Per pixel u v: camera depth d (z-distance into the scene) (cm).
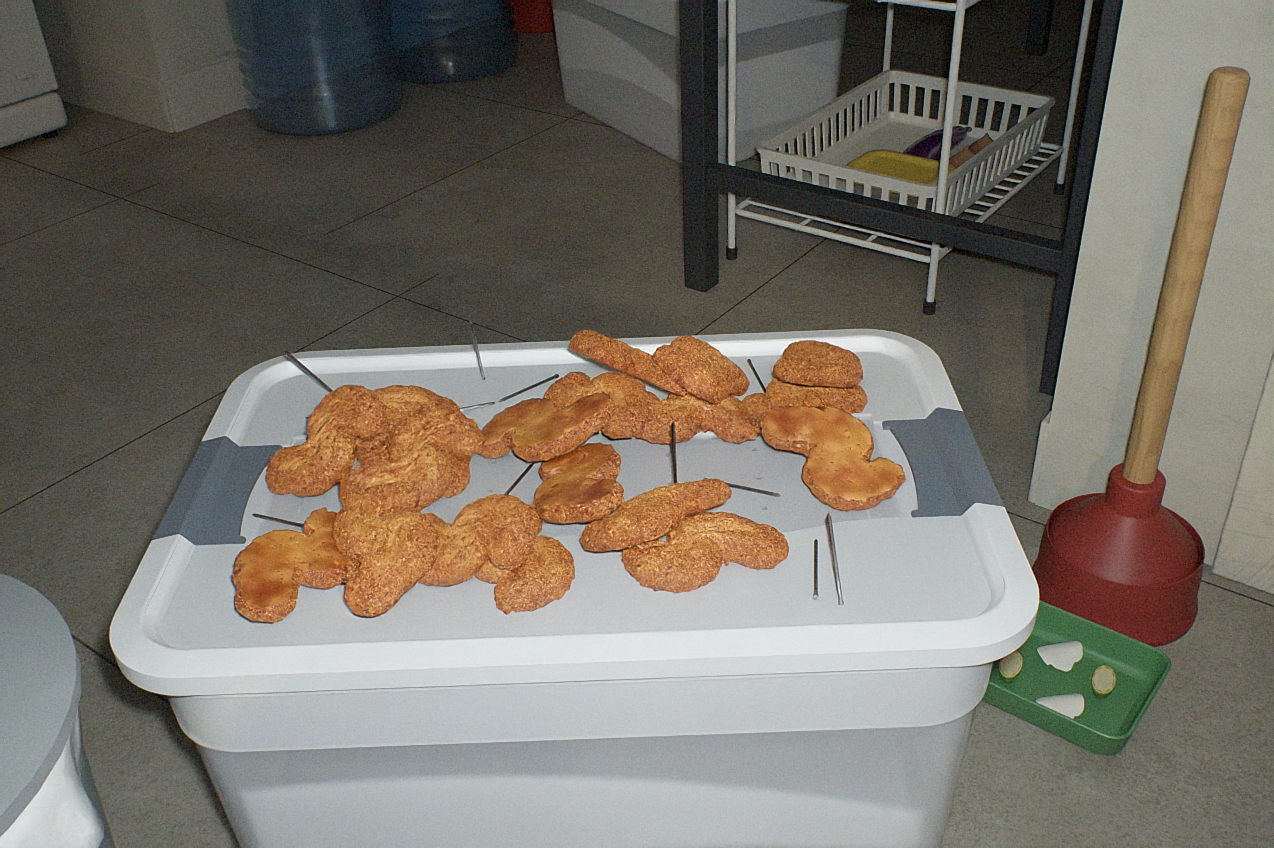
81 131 213.0
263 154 200.2
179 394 138.1
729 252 160.1
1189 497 105.3
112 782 91.7
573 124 206.2
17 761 53.8
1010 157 159.6
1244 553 103.3
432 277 160.2
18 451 129.7
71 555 114.6
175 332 150.4
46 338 150.4
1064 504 105.4
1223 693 94.7
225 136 208.0
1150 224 96.3
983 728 92.7
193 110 211.5
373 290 157.7
